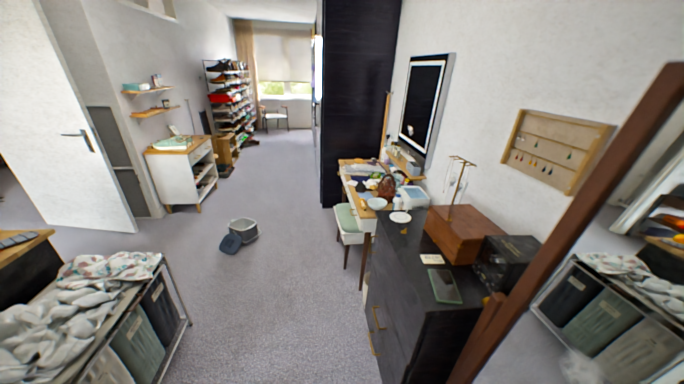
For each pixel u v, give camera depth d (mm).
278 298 1861
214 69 3926
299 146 5406
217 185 3540
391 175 1719
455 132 1441
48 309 945
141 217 2698
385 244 1216
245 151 4965
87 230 2502
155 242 2376
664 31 598
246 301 1825
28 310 892
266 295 1881
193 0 3692
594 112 744
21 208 2820
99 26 1980
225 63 3923
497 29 1106
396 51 2315
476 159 1269
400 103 2256
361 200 1711
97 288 1050
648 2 624
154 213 2706
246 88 5721
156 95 2716
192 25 3637
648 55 627
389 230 1175
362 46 2263
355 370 1433
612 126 686
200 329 1617
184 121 3345
